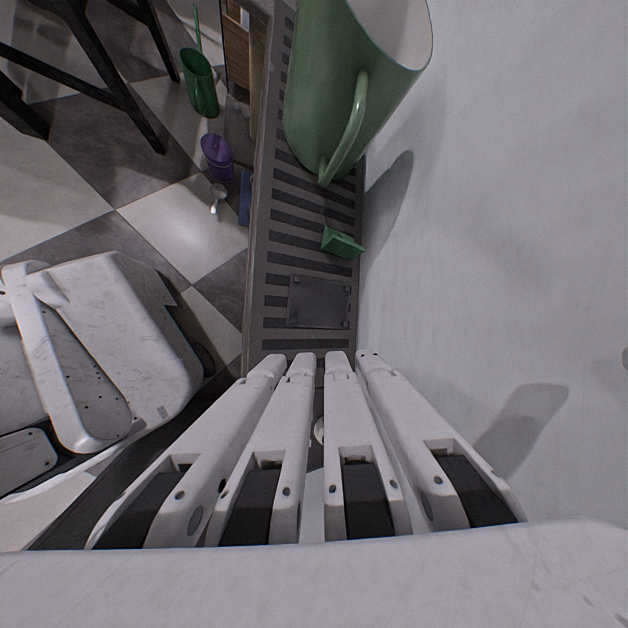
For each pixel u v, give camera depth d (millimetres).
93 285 417
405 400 51
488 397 114
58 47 597
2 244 553
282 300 180
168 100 749
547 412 89
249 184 884
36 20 571
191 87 708
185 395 510
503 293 110
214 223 845
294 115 150
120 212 689
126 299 446
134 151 703
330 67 109
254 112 751
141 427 482
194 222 807
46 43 583
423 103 172
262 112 181
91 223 651
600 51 78
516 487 98
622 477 69
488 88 120
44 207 594
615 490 70
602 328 76
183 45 767
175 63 756
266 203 171
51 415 320
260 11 455
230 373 888
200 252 821
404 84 116
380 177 233
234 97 871
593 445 76
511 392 103
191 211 801
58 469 323
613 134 74
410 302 179
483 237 121
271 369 82
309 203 191
